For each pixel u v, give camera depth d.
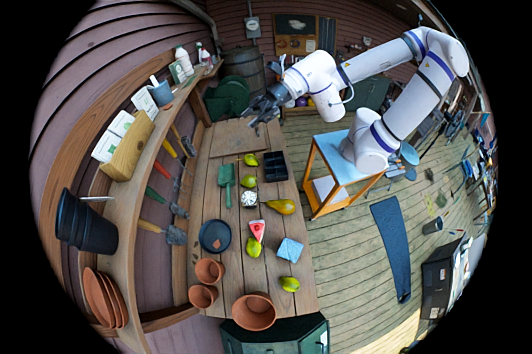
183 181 0.672
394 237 1.087
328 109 0.448
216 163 0.843
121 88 0.271
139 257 0.315
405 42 0.192
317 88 0.401
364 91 1.947
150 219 0.446
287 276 0.472
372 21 1.058
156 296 0.294
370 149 0.484
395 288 0.725
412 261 0.830
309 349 0.209
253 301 0.413
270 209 0.652
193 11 0.642
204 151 0.914
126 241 0.166
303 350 0.201
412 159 1.120
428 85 0.183
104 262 0.128
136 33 0.273
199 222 0.641
